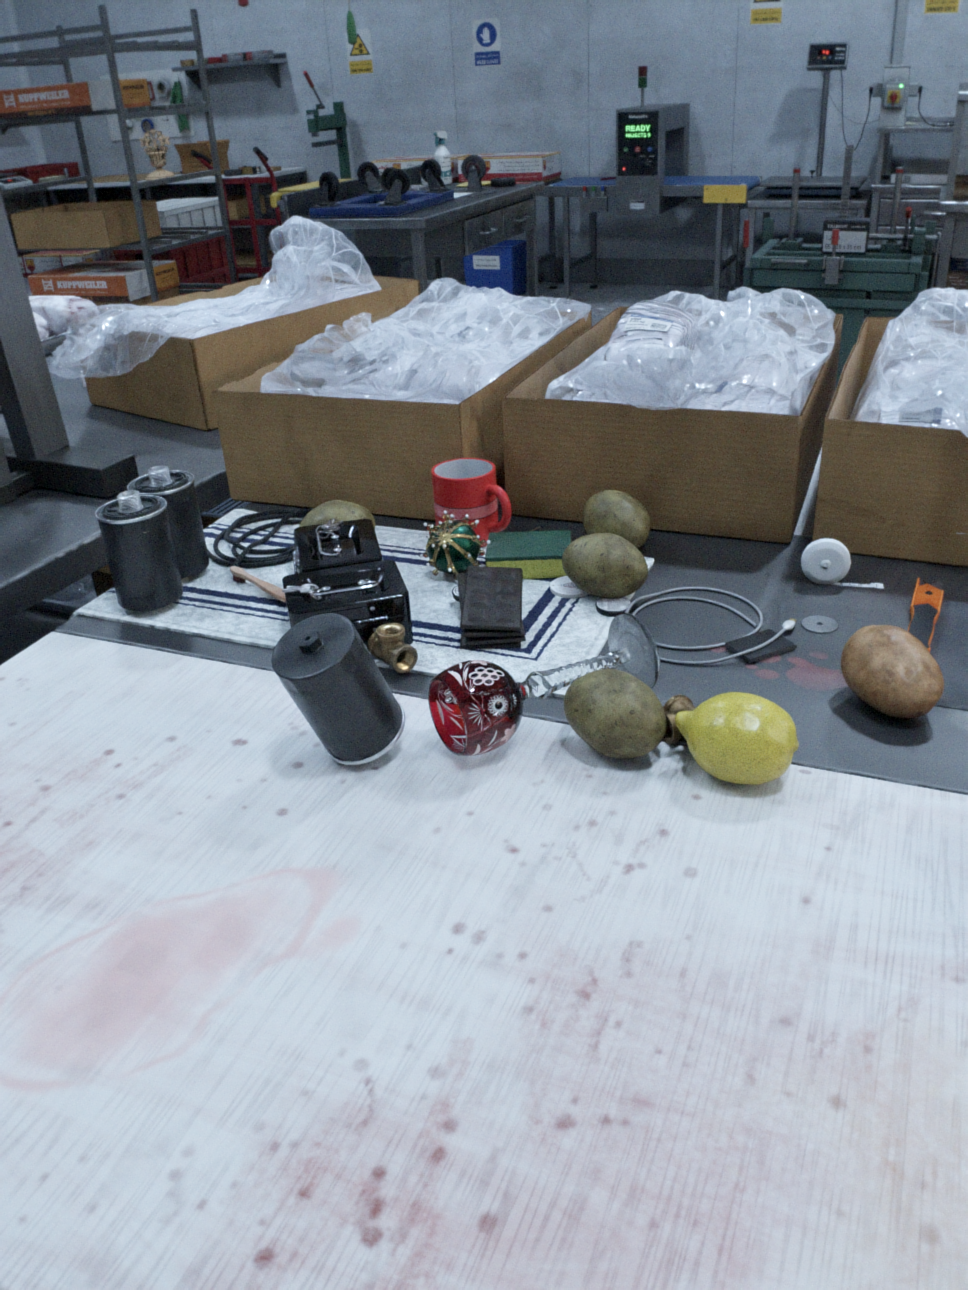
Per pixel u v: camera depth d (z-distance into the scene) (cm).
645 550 127.9
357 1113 60.1
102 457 156.0
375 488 140.1
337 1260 52.3
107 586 246.3
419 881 77.5
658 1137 57.7
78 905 76.8
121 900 77.1
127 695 103.5
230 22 758.8
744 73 649.3
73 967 71.3
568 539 122.6
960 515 116.6
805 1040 63.0
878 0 602.5
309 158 787.8
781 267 366.2
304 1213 54.7
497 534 125.3
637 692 86.7
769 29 631.9
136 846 82.6
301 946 72.2
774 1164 55.8
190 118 807.3
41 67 836.0
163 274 495.2
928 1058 61.2
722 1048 62.8
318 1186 56.1
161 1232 54.0
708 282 720.7
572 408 128.9
